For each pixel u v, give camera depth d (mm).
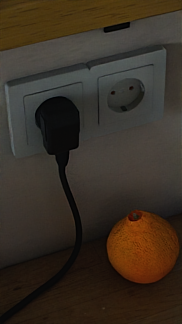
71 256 800
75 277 801
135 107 734
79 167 769
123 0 393
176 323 752
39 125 694
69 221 812
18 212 776
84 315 763
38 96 681
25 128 700
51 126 676
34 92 678
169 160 813
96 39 680
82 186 788
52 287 792
